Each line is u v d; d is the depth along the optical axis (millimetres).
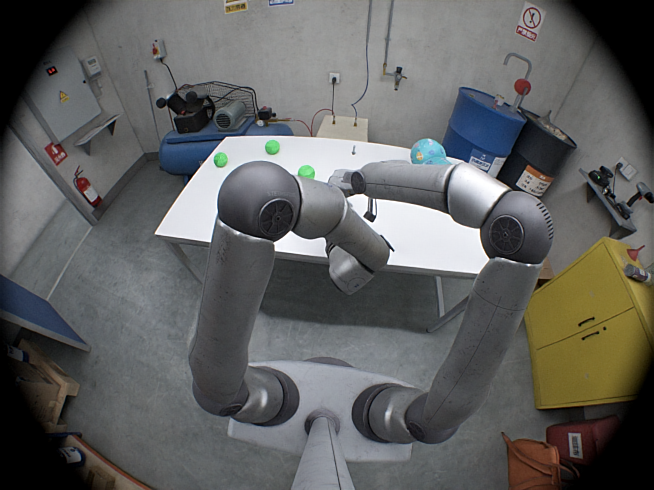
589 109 943
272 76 1690
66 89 993
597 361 637
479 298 233
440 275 782
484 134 1230
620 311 576
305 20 1255
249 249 227
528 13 790
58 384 763
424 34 1212
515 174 1476
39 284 1325
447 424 267
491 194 213
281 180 221
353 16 1196
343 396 503
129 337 1225
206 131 1693
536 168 1290
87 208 1712
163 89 1737
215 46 1422
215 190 942
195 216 849
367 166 406
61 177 1295
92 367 1022
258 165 219
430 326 1338
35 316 751
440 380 286
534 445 686
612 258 673
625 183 740
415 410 333
